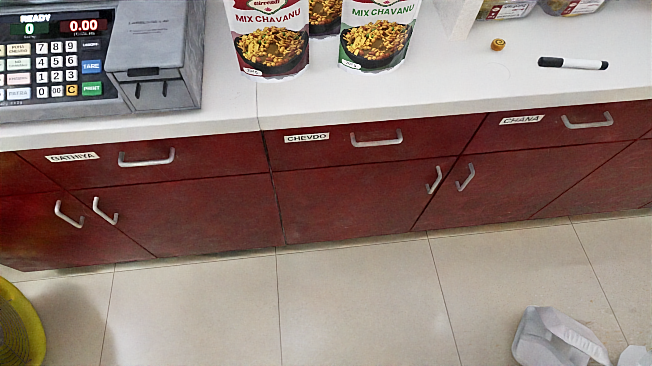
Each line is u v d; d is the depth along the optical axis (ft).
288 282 4.381
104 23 1.938
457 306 4.285
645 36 2.425
